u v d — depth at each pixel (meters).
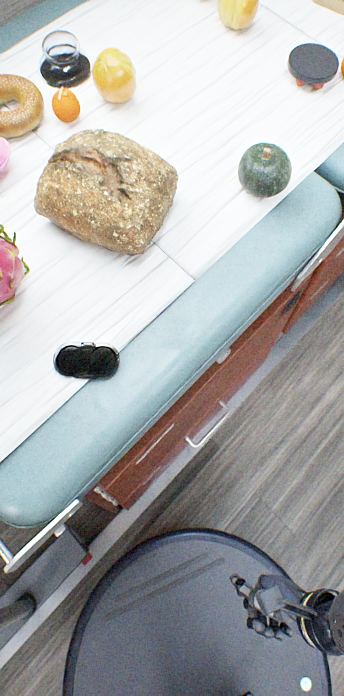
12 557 0.463
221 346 0.561
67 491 0.475
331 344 1.411
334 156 0.648
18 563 0.468
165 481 1.241
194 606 0.900
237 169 0.628
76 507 0.505
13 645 1.089
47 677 1.067
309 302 1.201
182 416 0.833
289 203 0.612
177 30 0.737
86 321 0.535
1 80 0.636
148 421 0.523
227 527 1.202
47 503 0.466
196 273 0.563
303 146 0.649
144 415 0.510
